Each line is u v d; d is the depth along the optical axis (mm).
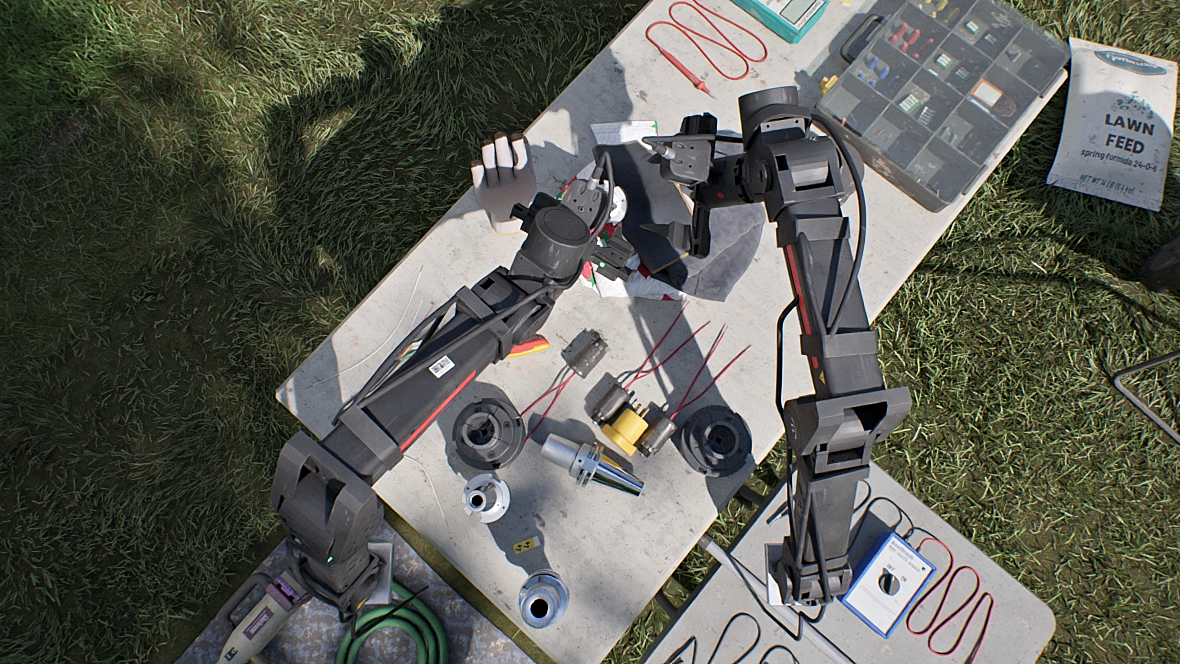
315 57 1958
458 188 1873
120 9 1992
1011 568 1657
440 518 980
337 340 1034
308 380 1021
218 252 1837
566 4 1991
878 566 1107
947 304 1802
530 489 988
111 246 1835
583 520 979
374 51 1961
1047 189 1836
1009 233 1842
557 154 1096
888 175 1070
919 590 1096
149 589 1655
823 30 1141
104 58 1920
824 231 637
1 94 1894
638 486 946
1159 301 1802
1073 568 1648
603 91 1119
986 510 1676
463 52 1960
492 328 678
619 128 1101
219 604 1652
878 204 1077
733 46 1132
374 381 613
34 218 1859
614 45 1136
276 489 607
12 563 1673
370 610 1631
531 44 1951
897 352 1776
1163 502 1696
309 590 791
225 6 1993
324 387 1019
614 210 889
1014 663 1112
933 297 1806
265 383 1763
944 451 1722
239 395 1757
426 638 1614
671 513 980
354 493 567
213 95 1934
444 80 1936
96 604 1629
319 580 807
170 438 1735
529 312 699
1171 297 1804
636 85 1121
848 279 635
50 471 1719
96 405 1753
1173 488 1703
